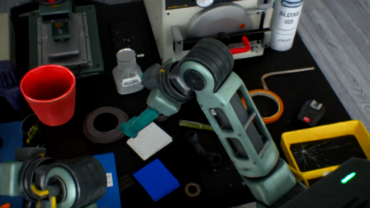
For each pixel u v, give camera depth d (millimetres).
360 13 2456
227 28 982
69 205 604
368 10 2475
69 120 980
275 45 1136
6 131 952
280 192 760
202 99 691
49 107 902
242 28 991
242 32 990
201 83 658
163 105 733
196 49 662
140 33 1174
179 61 723
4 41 1034
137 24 1197
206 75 646
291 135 937
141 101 1021
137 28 1179
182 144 945
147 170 894
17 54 1111
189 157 924
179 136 959
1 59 996
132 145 936
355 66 2182
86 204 629
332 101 1035
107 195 861
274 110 1013
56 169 609
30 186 646
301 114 987
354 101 2033
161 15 961
